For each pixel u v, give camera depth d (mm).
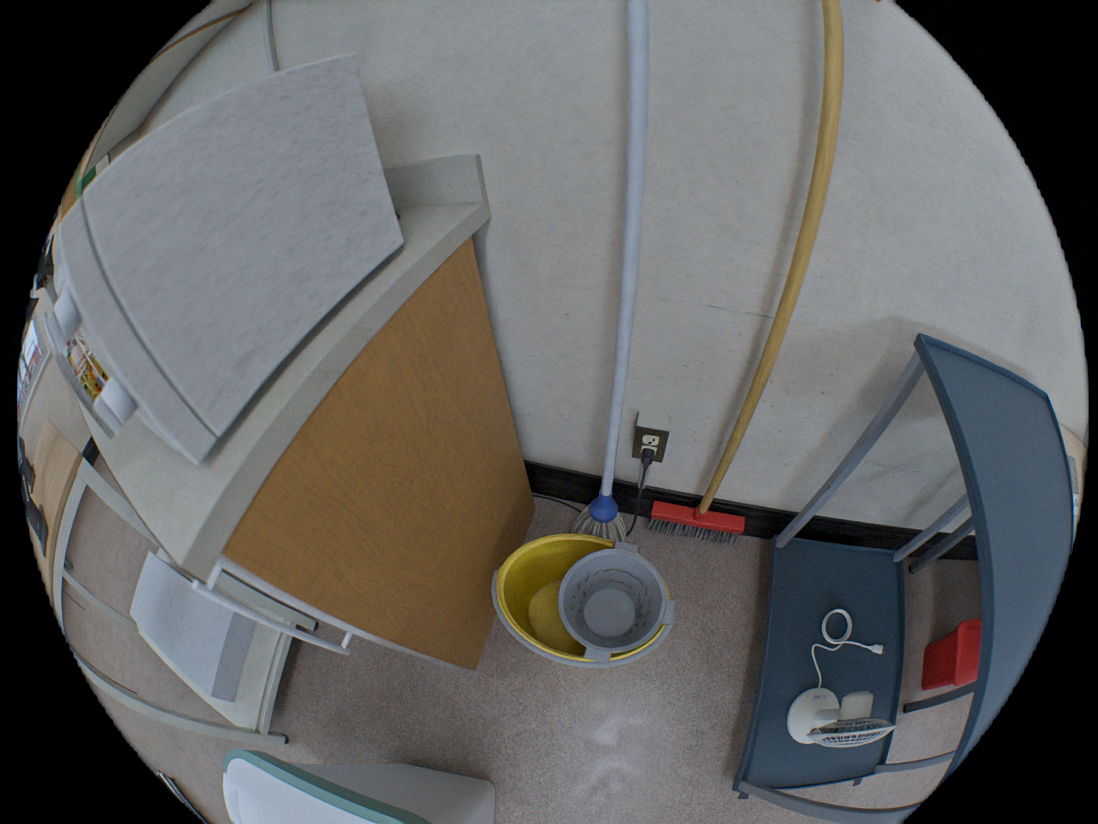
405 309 446
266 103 201
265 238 262
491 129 474
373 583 461
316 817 248
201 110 145
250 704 662
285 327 311
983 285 338
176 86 367
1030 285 258
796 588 846
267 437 283
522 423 1005
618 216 533
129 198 121
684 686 823
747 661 837
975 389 345
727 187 445
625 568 825
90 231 95
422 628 604
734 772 639
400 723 793
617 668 878
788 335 582
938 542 816
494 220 595
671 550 1079
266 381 322
